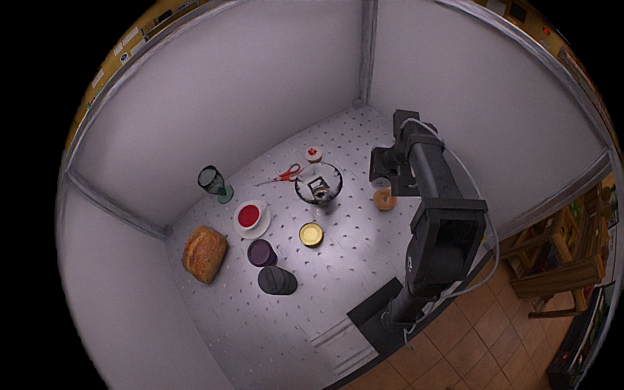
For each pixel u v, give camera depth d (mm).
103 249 307
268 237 733
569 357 698
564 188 310
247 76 503
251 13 311
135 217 530
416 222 276
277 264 702
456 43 366
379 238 727
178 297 624
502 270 1395
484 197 673
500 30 219
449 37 366
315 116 862
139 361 239
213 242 649
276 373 572
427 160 308
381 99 841
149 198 556
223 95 503
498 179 566
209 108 505
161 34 102
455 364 1171
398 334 578
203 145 600
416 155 329
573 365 557
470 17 256
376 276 686
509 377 1041
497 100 396
